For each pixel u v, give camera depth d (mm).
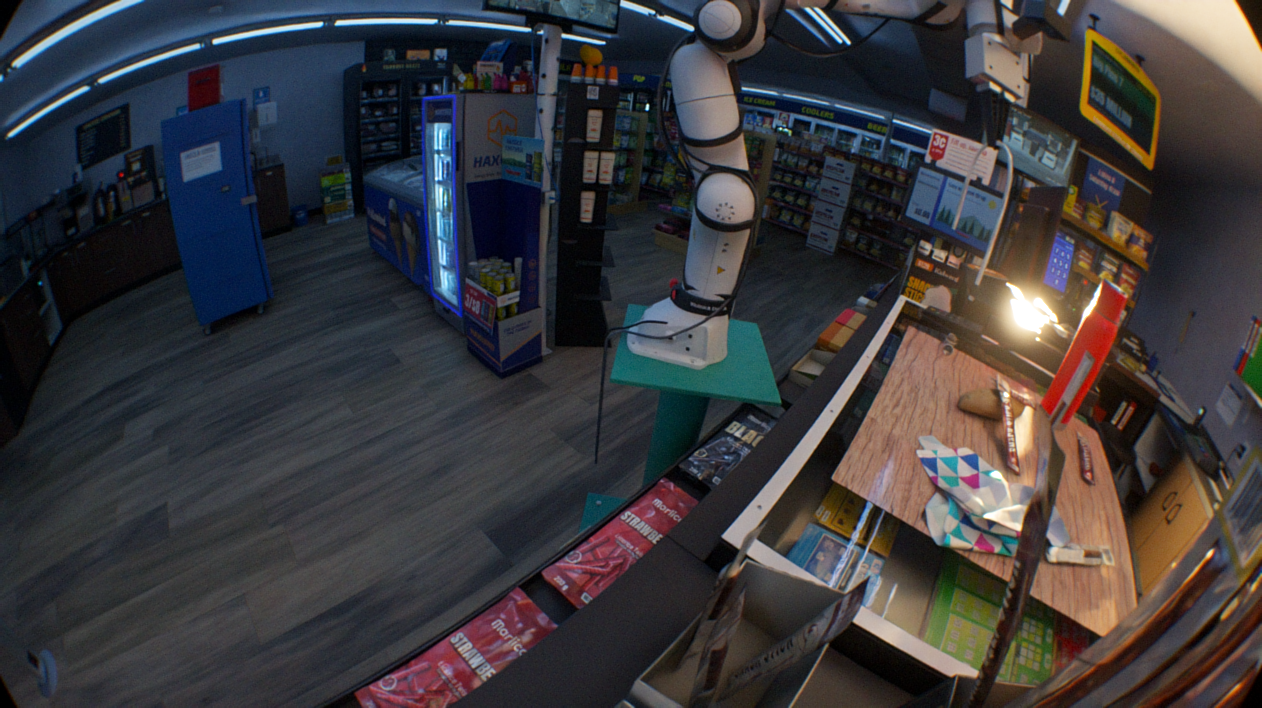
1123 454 1057
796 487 527
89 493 843
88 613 437
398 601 1121
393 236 2928
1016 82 368
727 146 697
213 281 2028
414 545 1315
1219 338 665
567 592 478
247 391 1788
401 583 1179
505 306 2053
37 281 1132
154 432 1340
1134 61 564
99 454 1044
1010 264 1096
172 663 575
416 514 1428
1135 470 1151
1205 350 809
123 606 596
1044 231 843
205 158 1636
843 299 3799
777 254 4734
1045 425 123
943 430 560
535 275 2079
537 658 310
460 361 2294
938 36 1343
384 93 4598
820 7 513
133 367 1677
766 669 241
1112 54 585
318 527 1269
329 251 3610
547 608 480
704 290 826
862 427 553
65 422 1031
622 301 3149
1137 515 908
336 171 4192
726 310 853
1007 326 902
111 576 647
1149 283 1648
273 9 1827
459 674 358
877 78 3992
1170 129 710
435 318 2667
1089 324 494
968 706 164
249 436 1539
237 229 2046
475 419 1920
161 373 1717
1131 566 278
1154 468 974
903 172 4331
